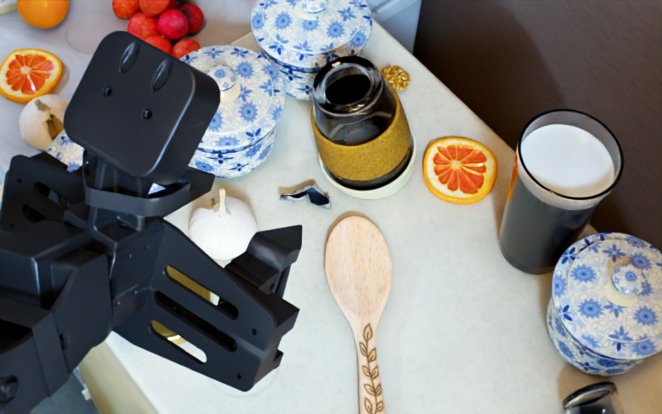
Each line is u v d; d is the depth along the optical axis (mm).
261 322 424
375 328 883
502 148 996
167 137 378
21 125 1048
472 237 945
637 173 1254
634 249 843
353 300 898
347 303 894
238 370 439
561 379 878
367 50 1049
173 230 432
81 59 1130
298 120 1002
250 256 463
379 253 921
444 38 1442
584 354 833
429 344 890
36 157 479
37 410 1816
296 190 950
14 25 1151
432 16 1435
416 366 879
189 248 430
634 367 850
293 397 861
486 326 901
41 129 1038
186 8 1128
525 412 862
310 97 987
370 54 1047
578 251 847
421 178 974
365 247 925
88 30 1151
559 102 1306
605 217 1363
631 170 1261
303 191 959
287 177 969
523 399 868
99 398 1319
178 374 867
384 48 1051
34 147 1069
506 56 1345
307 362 877
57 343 376
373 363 865
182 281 897
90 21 1158
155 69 382
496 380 876
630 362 829
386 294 899
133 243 415
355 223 932
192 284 896
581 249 848
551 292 920
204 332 443
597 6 1145
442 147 985
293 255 471
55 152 874
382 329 895
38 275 381
